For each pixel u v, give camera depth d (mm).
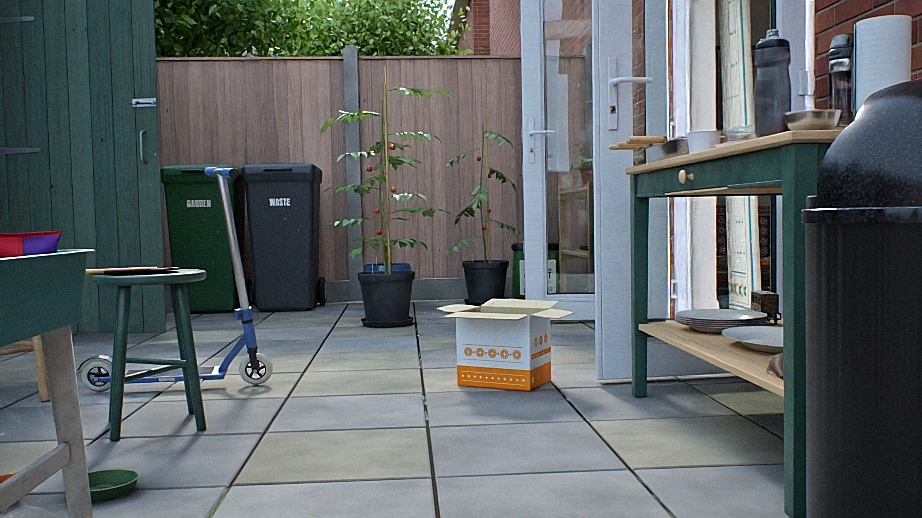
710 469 1903
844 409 1141
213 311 5387
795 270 1559
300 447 2155
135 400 2773
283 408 2609
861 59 1638
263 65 5911
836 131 1539
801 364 1569
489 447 2125
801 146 1548
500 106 6047
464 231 6066
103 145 4180
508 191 6076
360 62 5955
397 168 5828
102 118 4174
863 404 1115
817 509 1205
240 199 5528
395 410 2551
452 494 1765
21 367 3466
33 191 4233
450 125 6023
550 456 2034
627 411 2486
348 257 6025
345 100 5916
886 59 1603
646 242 2636
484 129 6046
